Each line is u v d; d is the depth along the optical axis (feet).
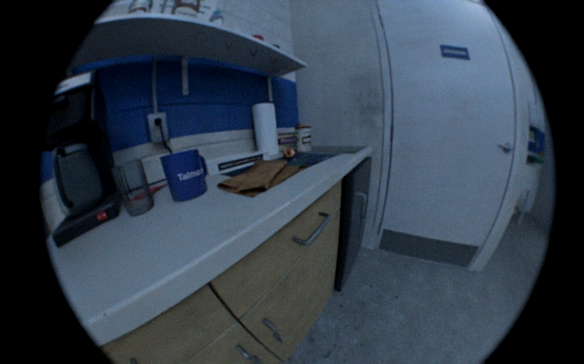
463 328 0.969
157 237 0.448
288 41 3.043
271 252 0.808
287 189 0.881
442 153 2.197
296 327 1.329
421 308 1.871
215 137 2.167
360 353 1.444
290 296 1.078
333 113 3.321
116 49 0.488
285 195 0.796
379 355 1.313
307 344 1.753
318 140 3.803
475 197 1.899
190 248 0.409
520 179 1.005
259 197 0.795
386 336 1.610
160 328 0.278
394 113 2.547
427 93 2.011
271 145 2.521
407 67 2.037
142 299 0.207
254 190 0.878
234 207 0.695
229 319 0.572
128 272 0.254
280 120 3.357
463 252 2.208
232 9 1.634
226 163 1.554
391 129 2.660
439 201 2.459
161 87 1.315
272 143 2.523
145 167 1.335
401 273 2.855
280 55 1.967
